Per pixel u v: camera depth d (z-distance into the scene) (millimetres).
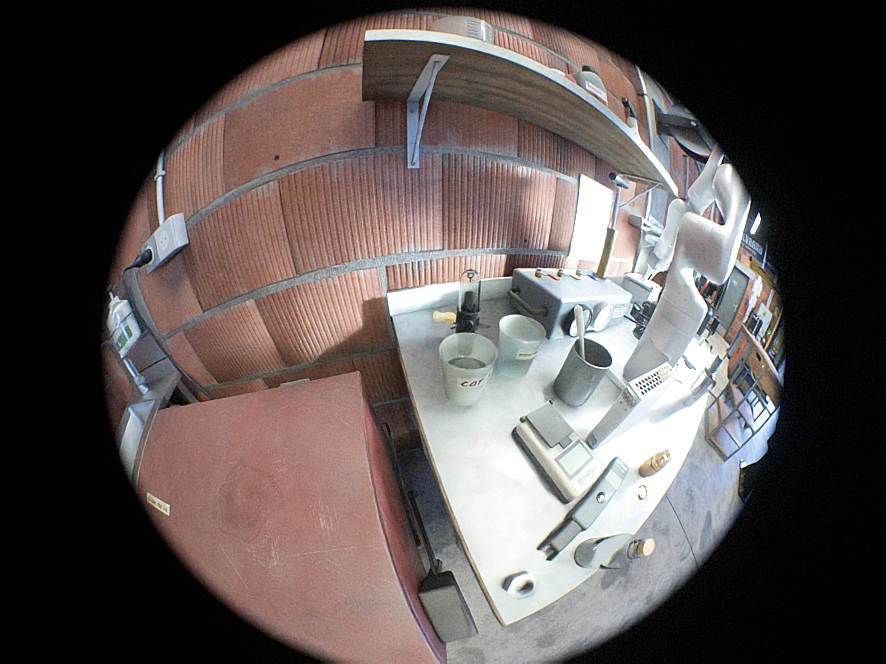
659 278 925
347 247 380
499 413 278
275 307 391
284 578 67
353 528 139
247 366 441
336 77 111
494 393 306
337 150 241
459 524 164
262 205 245
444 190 365
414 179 332
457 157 320
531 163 353
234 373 432
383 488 220
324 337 490
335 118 189
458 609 91
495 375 335
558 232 505
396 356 609
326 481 176
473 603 389
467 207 403
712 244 78
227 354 390
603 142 230
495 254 504
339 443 216
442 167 333
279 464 179
